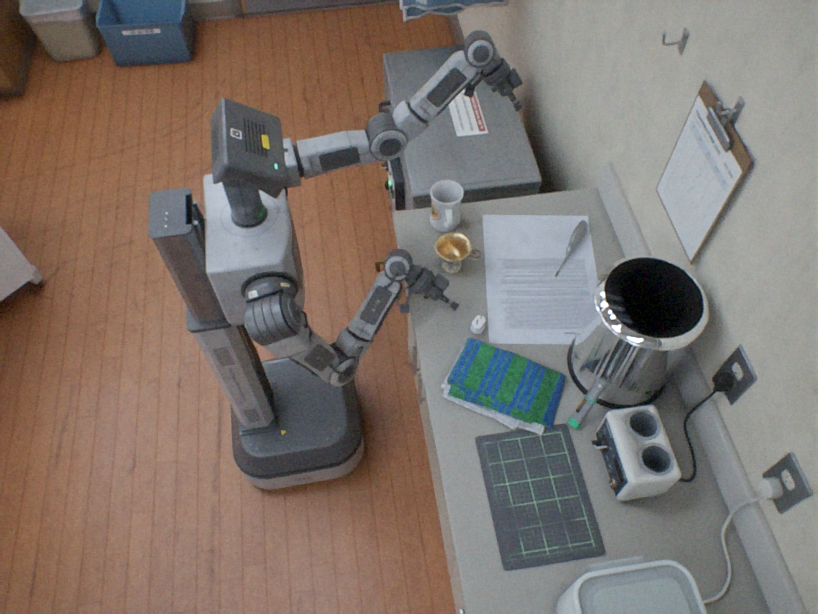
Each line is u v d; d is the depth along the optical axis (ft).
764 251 4.167
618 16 5.745
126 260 9.777
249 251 4.810
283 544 7.649
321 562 7.544
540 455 5.102
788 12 3.685
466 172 6.940
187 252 4.889
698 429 5.165
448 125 7.307
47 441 8.314
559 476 5.015
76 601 7.342
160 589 7.402
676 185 5.027
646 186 5.638
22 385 8.720
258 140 4.412
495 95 7.558
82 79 11.872
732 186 4.319
